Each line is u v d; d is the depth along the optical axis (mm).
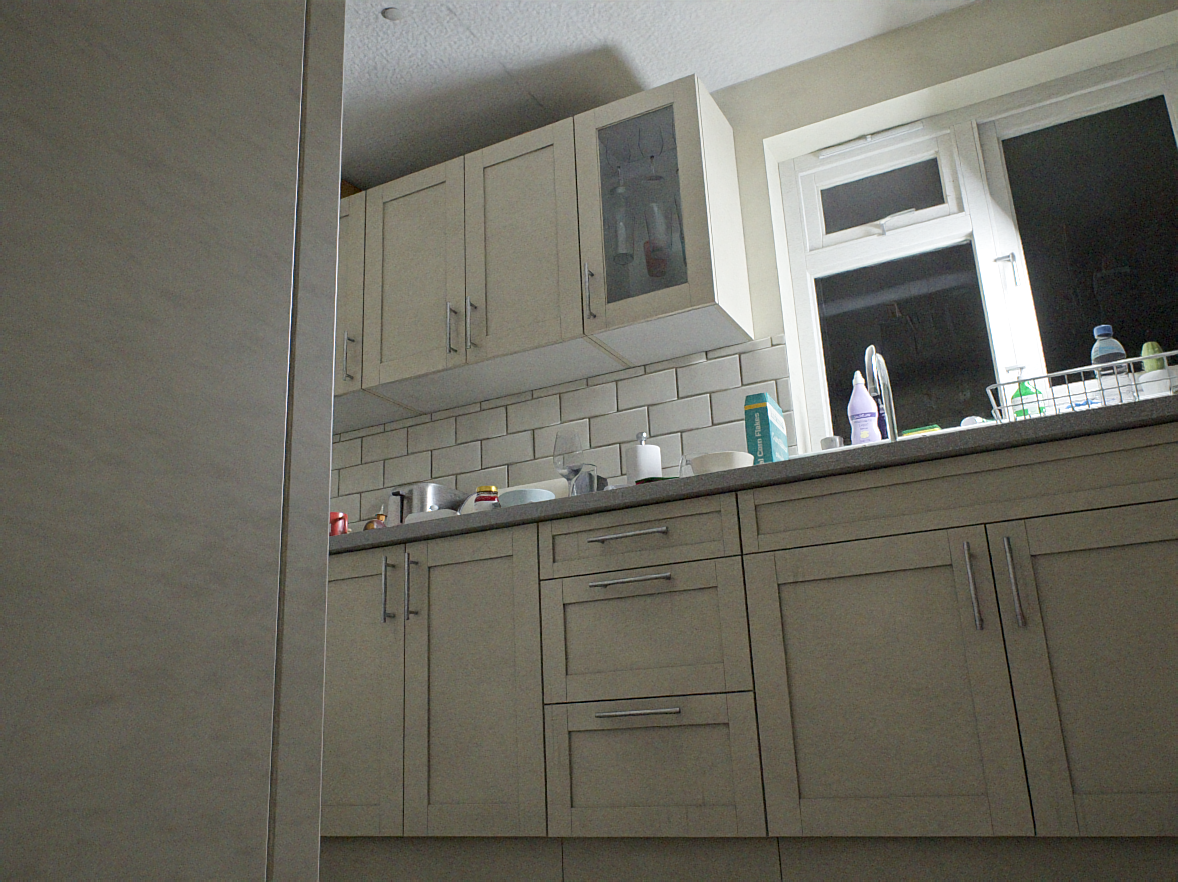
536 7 2754
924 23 2869
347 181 3559
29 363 201
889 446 1997
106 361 218
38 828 186
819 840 1977
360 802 2439
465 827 2279
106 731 202
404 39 2854
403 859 2410
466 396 3228
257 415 256
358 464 3468
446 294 3042
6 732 184
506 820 2236
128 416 220
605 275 2789
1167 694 1716
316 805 253
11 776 183
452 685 2397
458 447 3281
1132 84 2722
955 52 2802
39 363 203
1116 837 1748
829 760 1951
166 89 248
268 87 282
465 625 2421
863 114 2925
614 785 2145
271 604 249
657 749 2120
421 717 2407
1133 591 1778
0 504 191
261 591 247
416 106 3158
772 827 1963
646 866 2127
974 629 1878
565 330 2803
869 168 3027
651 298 2696
